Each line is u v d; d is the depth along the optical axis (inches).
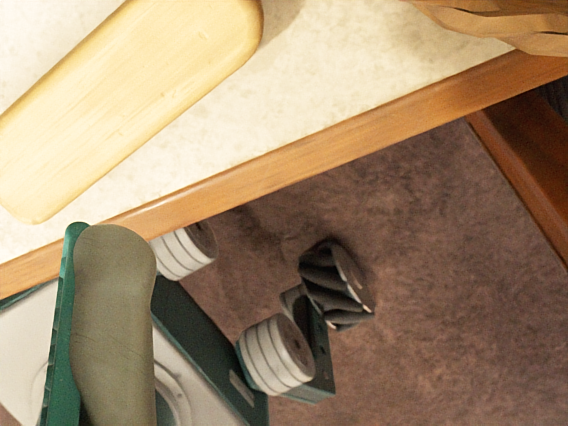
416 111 10.49
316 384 40.83
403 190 48.86
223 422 35.77
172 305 36.80
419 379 54.29
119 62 9.37
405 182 48.62
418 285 51.35
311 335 45.26
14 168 10.27
